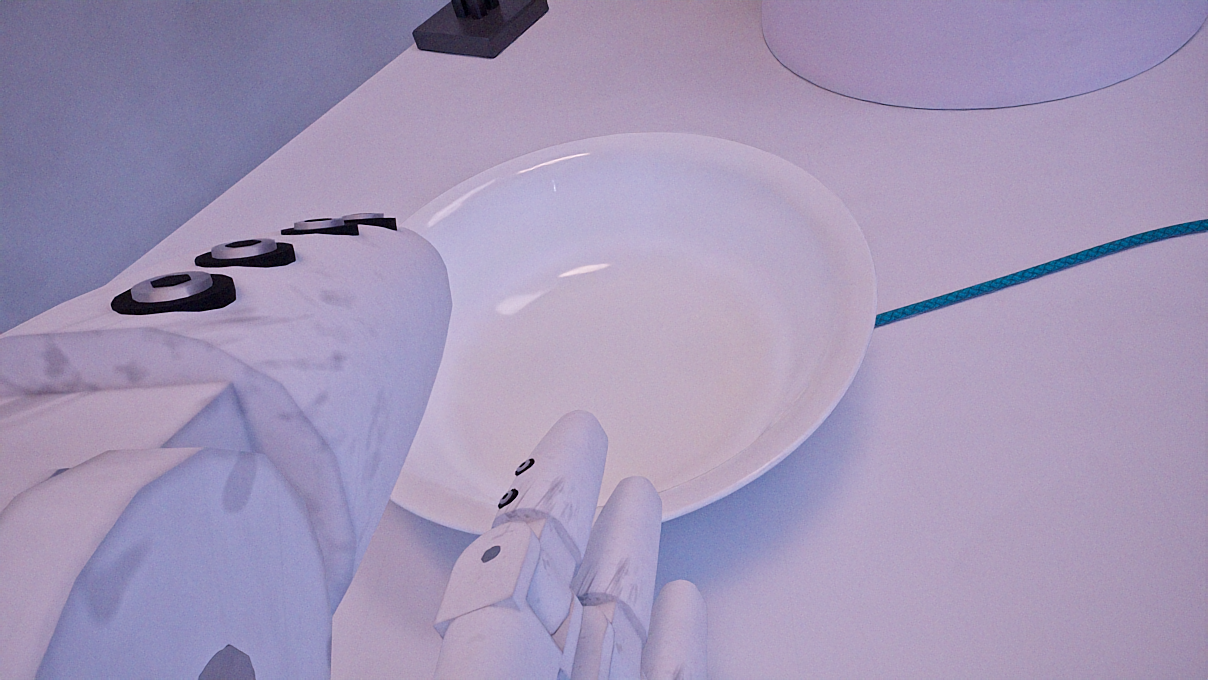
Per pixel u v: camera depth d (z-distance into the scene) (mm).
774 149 333
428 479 196
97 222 537
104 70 518
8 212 492
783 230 244
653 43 419
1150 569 188
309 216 368
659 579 210
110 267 552
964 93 320
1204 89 304
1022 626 185
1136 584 187
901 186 300
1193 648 175
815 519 213
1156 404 217
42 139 498
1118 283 248
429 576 225
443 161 379
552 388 253
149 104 548
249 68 604
